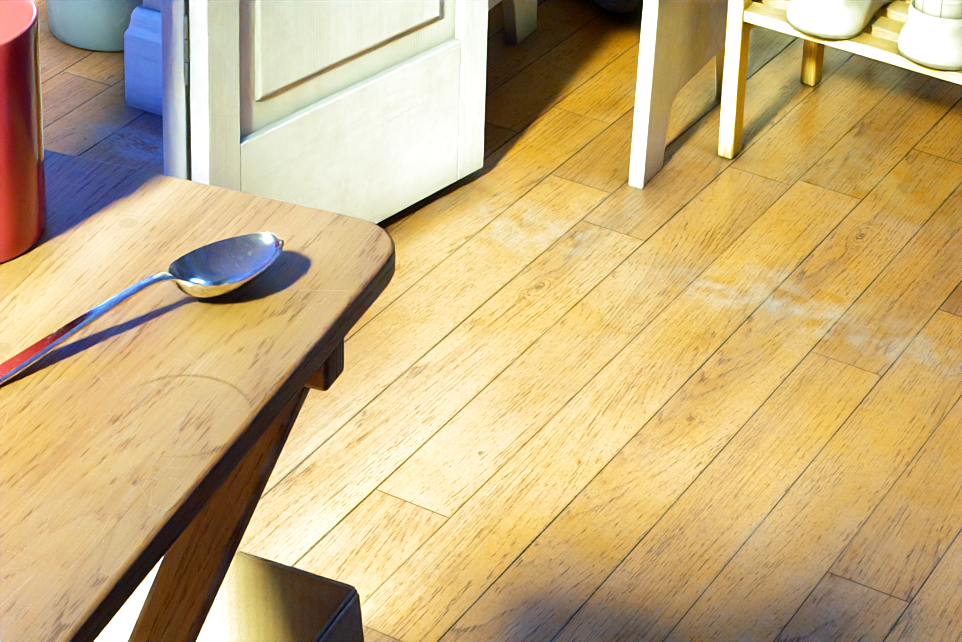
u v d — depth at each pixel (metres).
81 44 3.025
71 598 0.922
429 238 2.682
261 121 2.470
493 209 2.748
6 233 1.120
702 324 2.575
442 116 2.702
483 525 2.248
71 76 2.965
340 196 2.601
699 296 2.622
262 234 1.134
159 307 1.103
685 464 2.357
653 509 2.291
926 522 2.310
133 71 2.881
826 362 2.532
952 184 2.892
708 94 3.039
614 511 2.283
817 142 2.953
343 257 1.152
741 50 2.834
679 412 2.431
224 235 1.161
